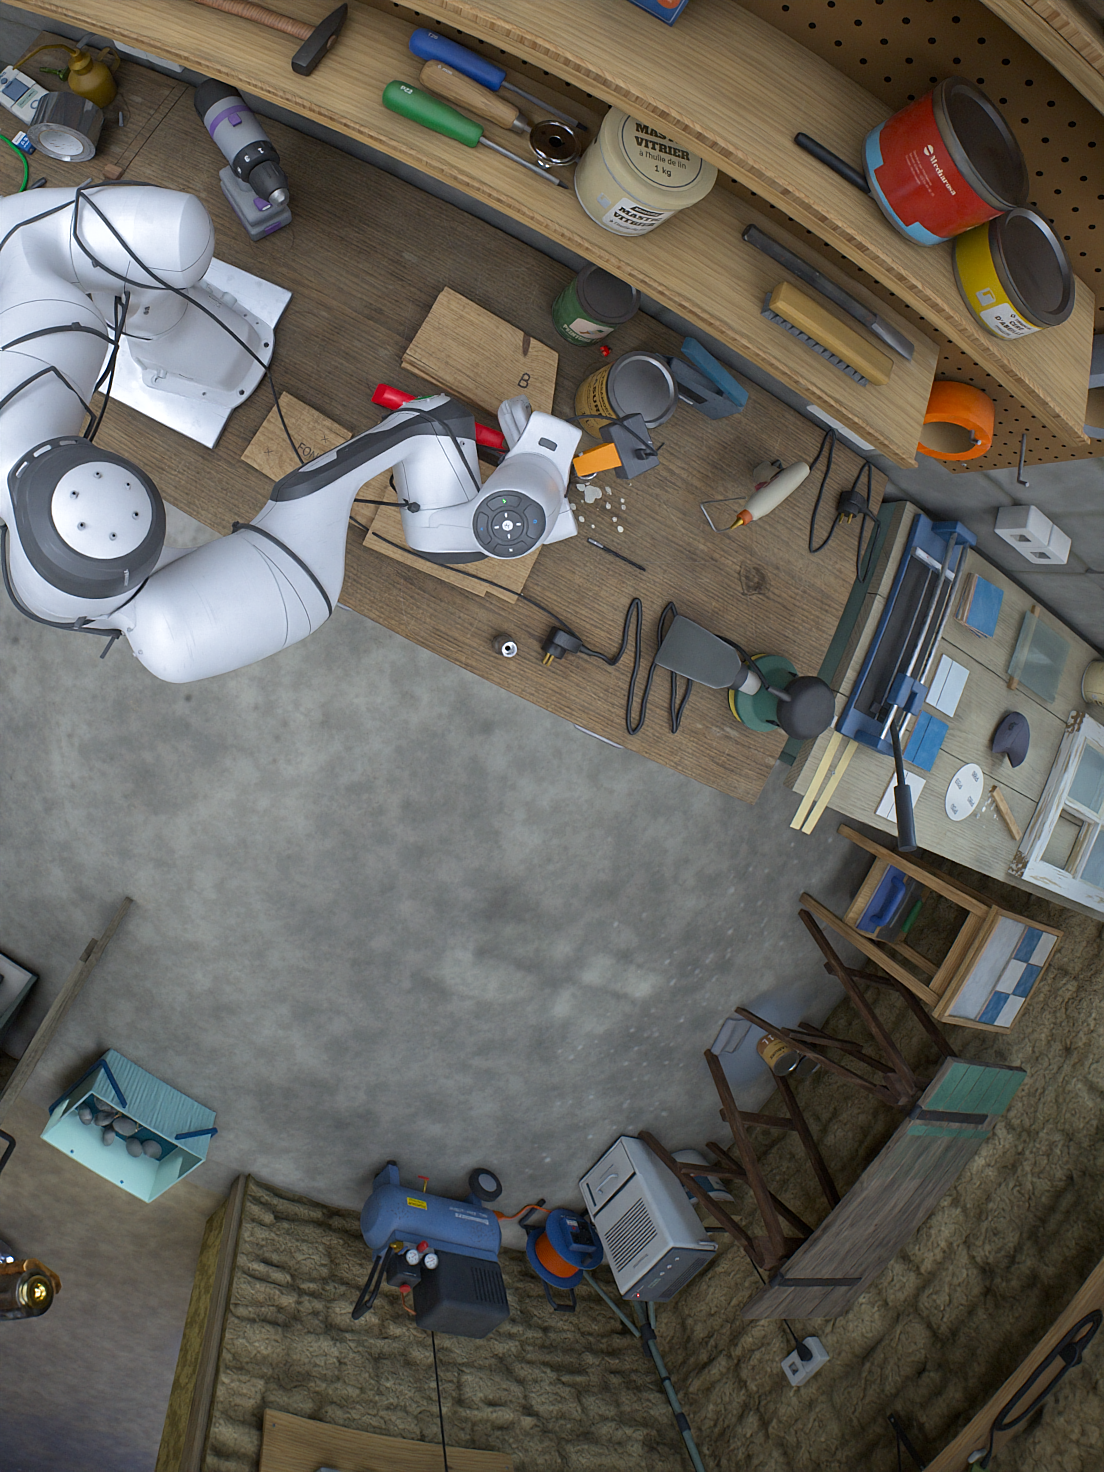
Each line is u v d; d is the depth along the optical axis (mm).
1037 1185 578
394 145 564
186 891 1596
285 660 1713
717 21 379
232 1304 909
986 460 655
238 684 1700
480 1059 1509
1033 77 271
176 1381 746
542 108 583
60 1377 1110
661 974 1556
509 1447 613
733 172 367
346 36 592
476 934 1586
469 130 551
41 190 559
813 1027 1457
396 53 590
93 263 542
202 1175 1401
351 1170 1420
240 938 1575
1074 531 682
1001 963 924
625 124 479
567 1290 1169
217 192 974
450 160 571
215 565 471
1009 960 920
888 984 1296
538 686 868
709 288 557
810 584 893
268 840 1628
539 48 364
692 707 864
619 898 1603
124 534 380
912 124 304
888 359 513
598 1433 653
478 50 590
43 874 1589
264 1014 1531
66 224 538
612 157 473
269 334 916
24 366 442
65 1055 1478
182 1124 1344
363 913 1596
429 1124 1460
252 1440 551
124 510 384
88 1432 1023
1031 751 858
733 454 923
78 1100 1290
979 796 845
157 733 1672
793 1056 1371
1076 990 836
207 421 904
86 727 1669
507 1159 1428
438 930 1588
